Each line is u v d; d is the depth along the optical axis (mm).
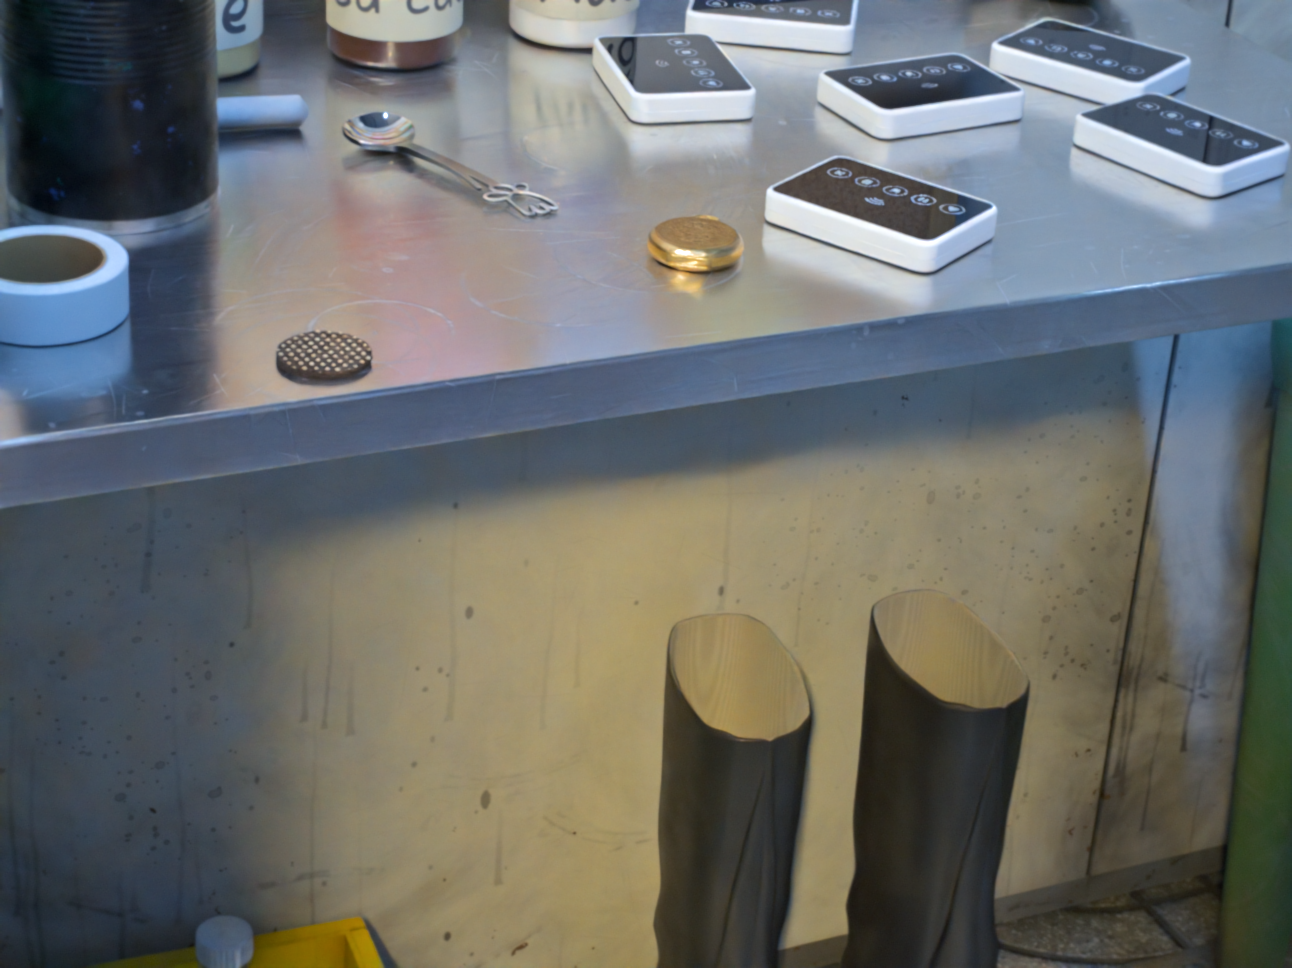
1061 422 1920
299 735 1768
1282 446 1889
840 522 1877
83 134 1212
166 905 1785
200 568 1679
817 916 2041
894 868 1839
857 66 1455
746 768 1715
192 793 1753
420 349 1148
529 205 1288
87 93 1203
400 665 1776
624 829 1922
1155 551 2016
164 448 1082
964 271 1257
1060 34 1524
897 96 1417
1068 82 1479
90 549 1641
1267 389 1989
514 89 1437
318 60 1459
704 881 1764
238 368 1121
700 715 1834
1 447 1052
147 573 1665
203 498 1658
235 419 1089
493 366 1138
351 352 1132
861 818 1867
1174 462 1983
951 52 1534
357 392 1109
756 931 1774
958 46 1544
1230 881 2055
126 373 1111
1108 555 1998
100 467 1074
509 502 1754
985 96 1425
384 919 1867
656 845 1941
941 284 1242
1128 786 2119
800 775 1741
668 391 1172
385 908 1863
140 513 1644
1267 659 1954
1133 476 1972
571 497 1772
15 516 1610
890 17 1583
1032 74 1491
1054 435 1923
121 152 1218
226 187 1293
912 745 1788
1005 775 1793
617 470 1778
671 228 1251
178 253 1221
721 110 1409
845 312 1208
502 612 1791
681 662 1805
